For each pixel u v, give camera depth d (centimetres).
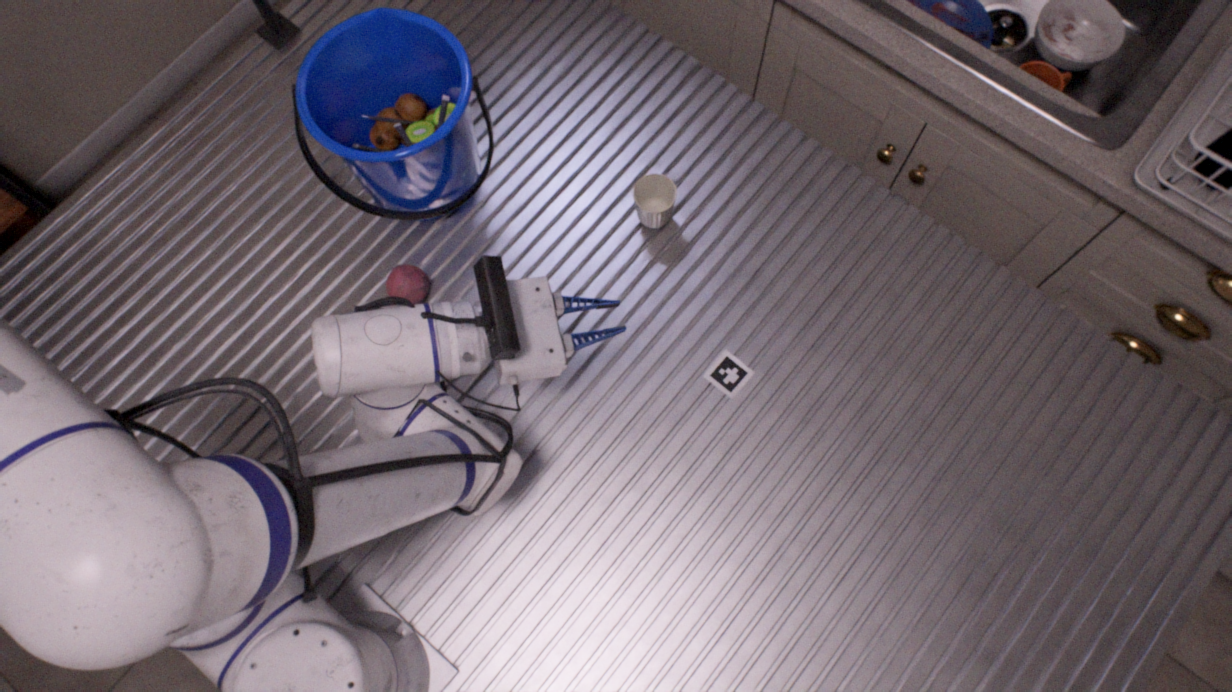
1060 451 146.6
